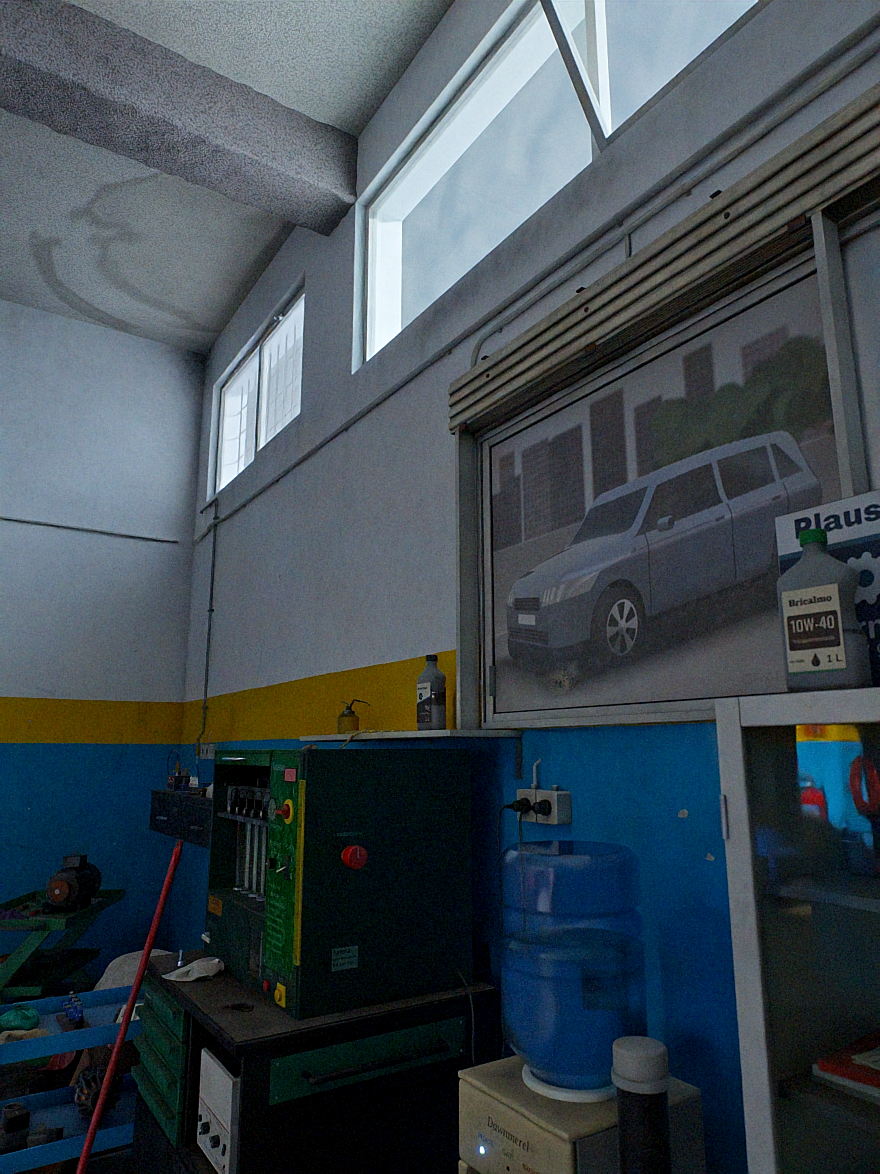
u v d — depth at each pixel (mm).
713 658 1659
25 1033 2292
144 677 5074
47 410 5023
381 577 3009
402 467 2961
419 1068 1892
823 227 1445
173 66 3209
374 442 3187
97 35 3052
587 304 1980
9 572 4745
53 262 4610
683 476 1781
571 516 2090
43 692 4737
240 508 4573
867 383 1457
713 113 1846
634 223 2003
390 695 2851
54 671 4790
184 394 5549
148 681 5084
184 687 5204
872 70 1516
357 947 1909
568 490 2112
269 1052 1706
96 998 2662
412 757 2084
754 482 1620
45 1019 2531
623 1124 1227
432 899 2045
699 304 1759
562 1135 1227
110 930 4719
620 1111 1236
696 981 1630
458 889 2093
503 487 2366
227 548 4730
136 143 3282
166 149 3302
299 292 4286
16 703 4648
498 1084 1407
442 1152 1888
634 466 1914
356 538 3232
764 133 1703
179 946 4684
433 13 3062
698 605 1707
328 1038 1782
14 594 4740
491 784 2288
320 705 3355
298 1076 1728
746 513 1628
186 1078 2135
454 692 2502
